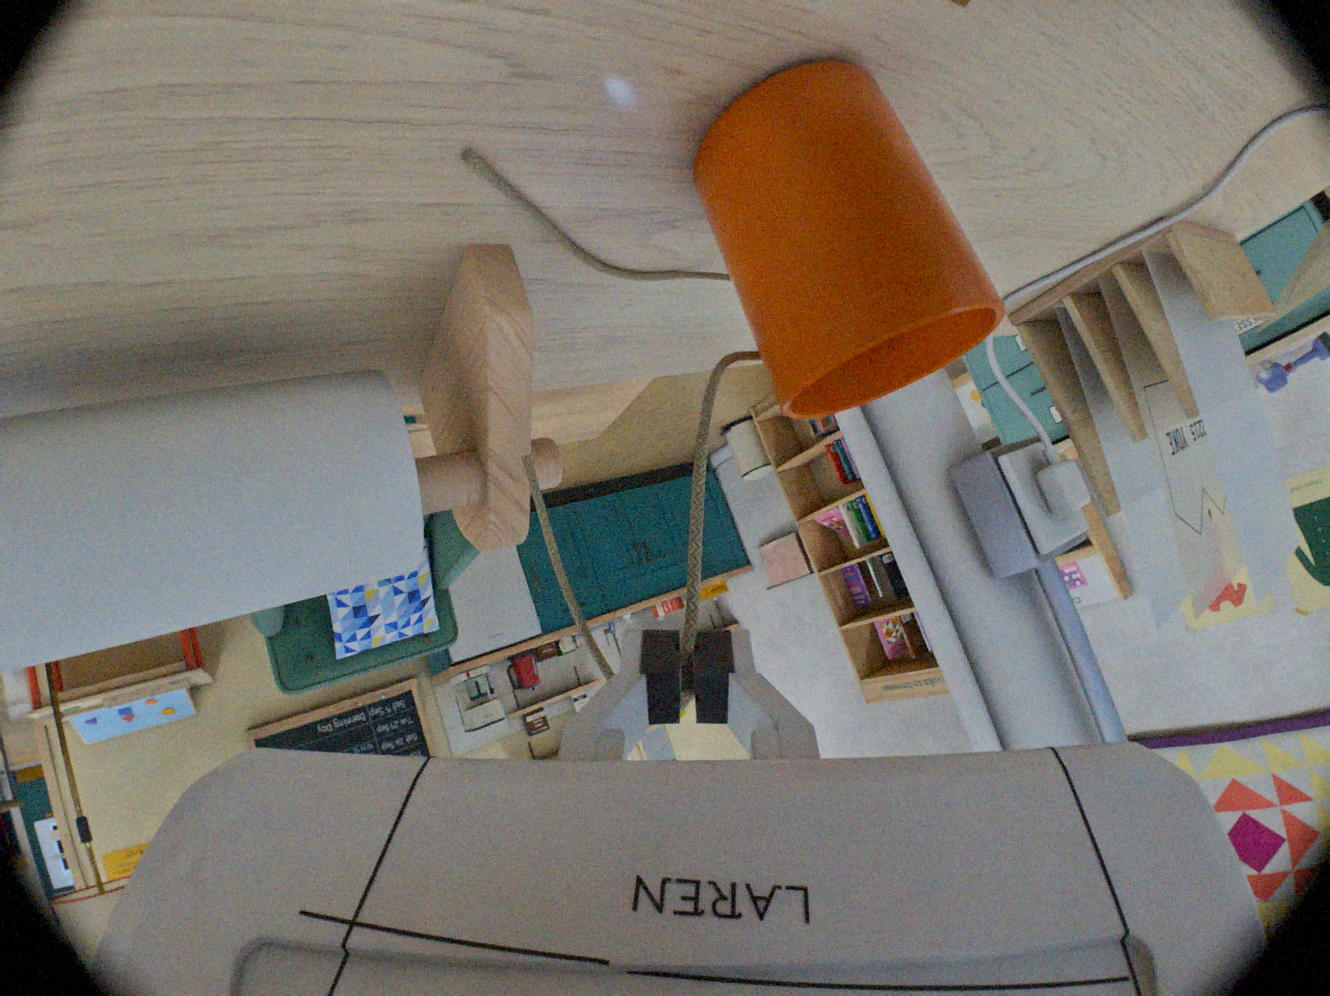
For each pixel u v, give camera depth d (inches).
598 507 176.00
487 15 5.96
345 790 4.69
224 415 7.76
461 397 10.48
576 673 180.61
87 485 6.66
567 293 11.44
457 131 7.21
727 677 6.19
